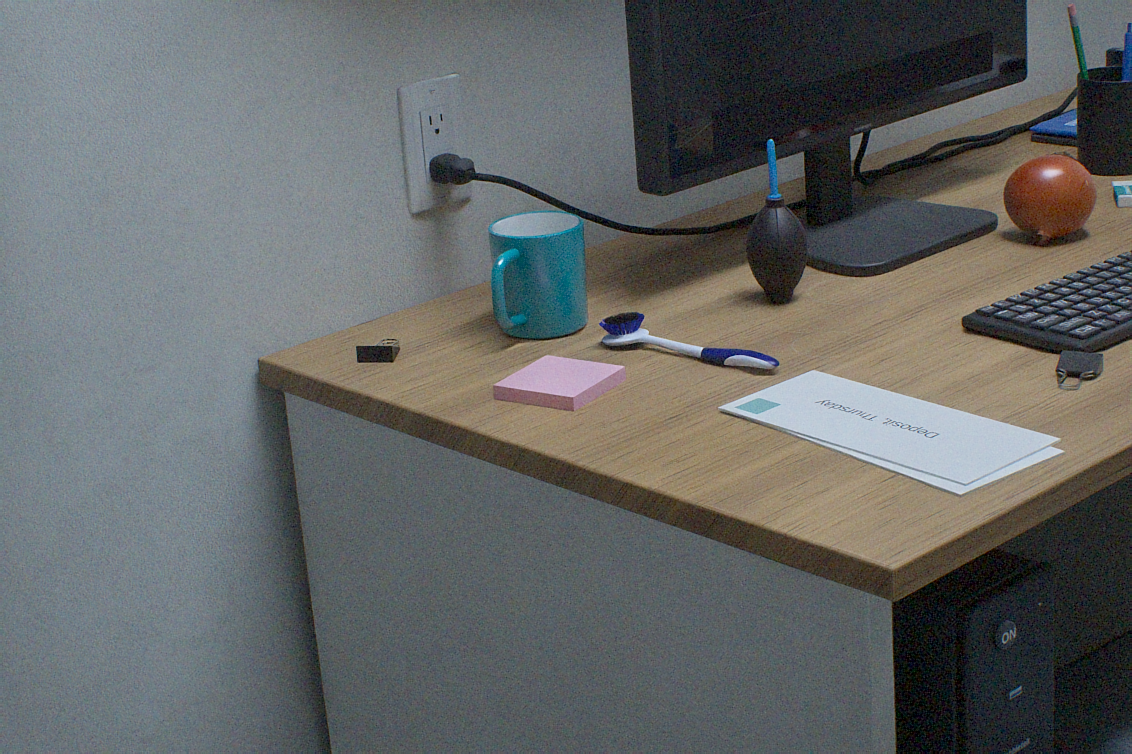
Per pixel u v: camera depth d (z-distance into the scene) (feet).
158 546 5.969
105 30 5.538
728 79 6.134
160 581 5.997
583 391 5.462
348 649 6.189
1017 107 8.216
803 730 4.819
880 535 4.579
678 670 5.090
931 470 4.860
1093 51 8.576
